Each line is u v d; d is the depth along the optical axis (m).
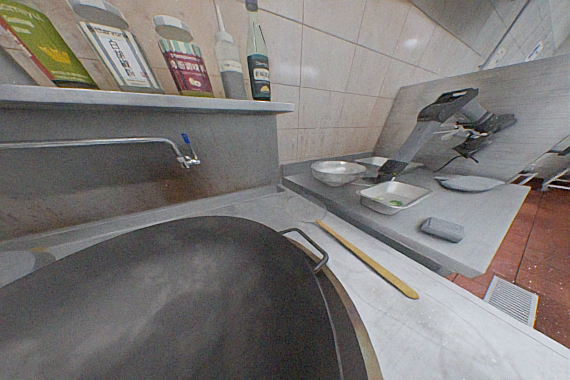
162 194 0.558
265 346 0.170
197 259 0.292
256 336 0.183
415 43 0.746
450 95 0.491
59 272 0.207
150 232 0.281
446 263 0.316
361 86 0.744
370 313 0.250
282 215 0.535
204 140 0.516
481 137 0.579
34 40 0.236
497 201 0.519
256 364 0.159
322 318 0.145
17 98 0.241
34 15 0.228
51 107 0.306
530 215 1.507
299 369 0.132
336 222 0.489
